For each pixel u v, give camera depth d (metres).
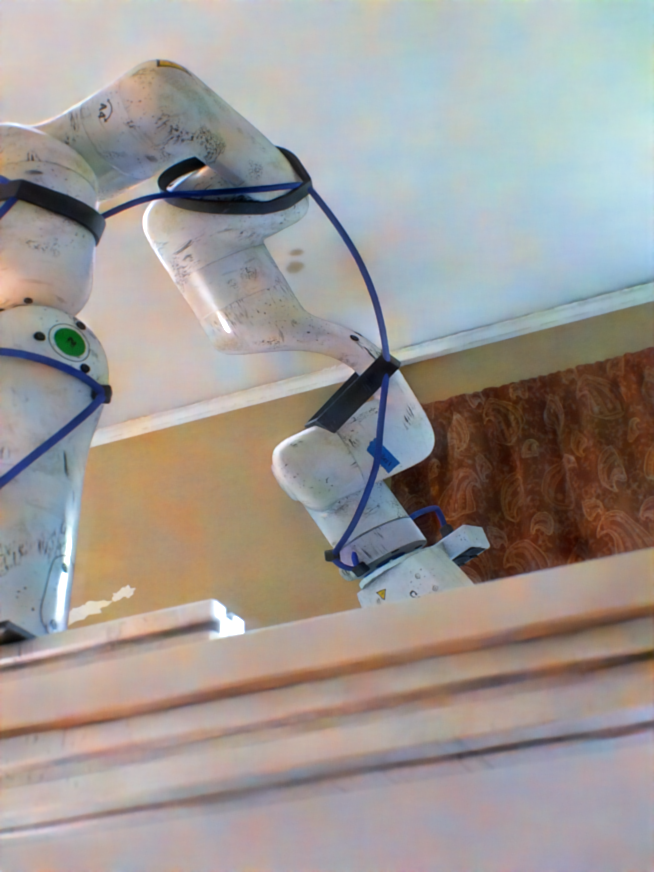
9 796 0.607
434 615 0.560
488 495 2.529
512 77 2.294
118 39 2.205
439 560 1.196
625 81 2.308
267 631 0.590
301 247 2.648
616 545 2.303
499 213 2.579
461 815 0.745
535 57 2.258
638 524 2.357
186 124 1.038
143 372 2.987
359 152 2.434
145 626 0.636
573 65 2.275
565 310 2.803
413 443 1.168
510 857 0.818
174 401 3.085
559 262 2.705
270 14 2.170
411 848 0.796
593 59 2.265
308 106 2.338
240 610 2.696
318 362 2.971
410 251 2.666
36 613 0.757
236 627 0.641
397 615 0.568
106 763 0.608
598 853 0.815
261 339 1.147
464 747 0.542
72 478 0.834
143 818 0.609
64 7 2.148
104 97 1.051
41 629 0.755
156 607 2.788
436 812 0.739
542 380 2.597
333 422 1.158
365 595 1.224
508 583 0.555
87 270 0.956
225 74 2.273
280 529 2.779
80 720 0.612
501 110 2.357
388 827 0.760
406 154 2.441
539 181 2.508
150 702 0.596
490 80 2.298
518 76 2.292
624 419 2.509
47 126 1.085
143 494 2.996
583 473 2.446
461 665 0.553
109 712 0.605
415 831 0.768
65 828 0.619
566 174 2.494
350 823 0.752
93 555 2.947
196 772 0.574
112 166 1.067
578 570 0.545
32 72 2.259
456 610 0.558
